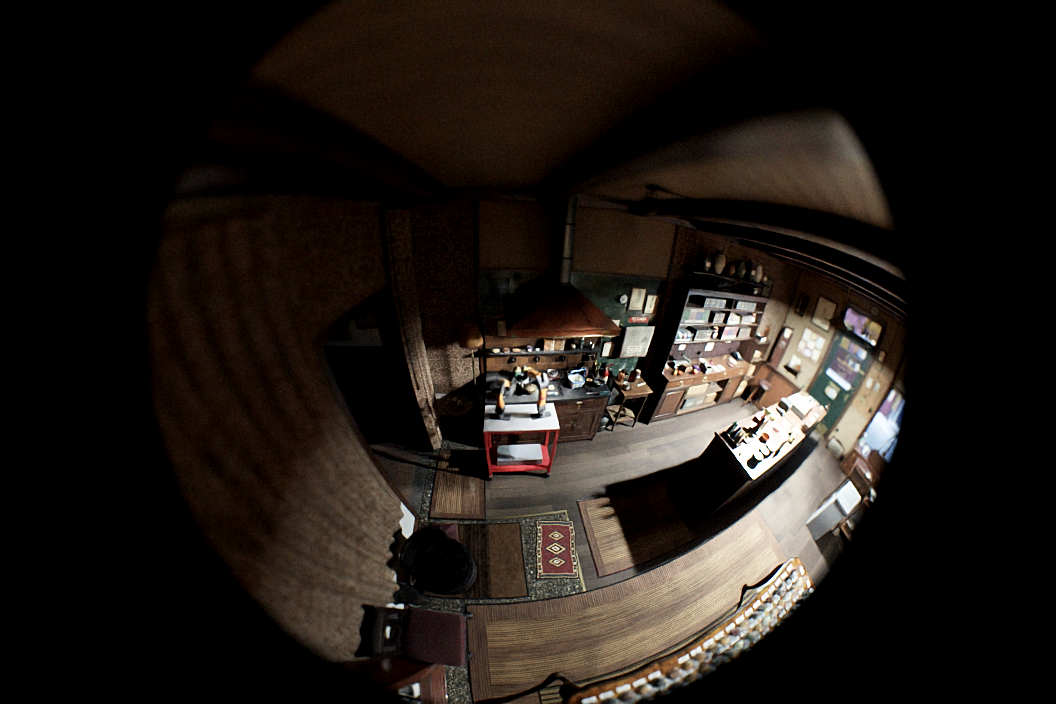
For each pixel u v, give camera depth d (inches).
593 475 94.51
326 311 36.98
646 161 19.61
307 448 26.27
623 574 52.05
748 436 65.26
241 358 15.47
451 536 63.87
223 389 11.73
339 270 40.64
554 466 99.62
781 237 45.08
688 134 11.48
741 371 117.62
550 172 48.48
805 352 106.36
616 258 92.34
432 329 97.04
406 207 68.93
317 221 31.02
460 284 89.93
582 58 9.36
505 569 56.37
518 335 80.62
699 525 62.96
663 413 119.65
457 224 79.38
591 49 8.17
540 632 34.84
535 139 27.87
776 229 27.87
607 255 91.37
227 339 13.43
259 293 18.12
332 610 12.80
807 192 13.95
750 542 45.73
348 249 43.20
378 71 8.67
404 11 3.68
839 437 59.71
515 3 4.47
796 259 57.91
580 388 100.55
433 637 24.05
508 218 80.77
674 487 83.29
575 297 82.46
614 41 6.88
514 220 81.36
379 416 116.84
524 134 26.04
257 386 17.79
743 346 123.30
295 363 26.59
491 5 4.54
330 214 34.52
